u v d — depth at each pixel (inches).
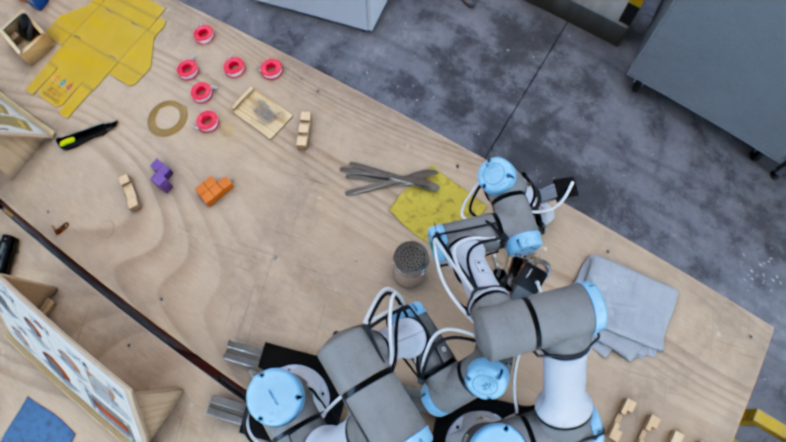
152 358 42.26
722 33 64.94
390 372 26.06
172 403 40.35
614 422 39.77
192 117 49.76
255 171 47.77
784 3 55.45
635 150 83.15
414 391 39.84
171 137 49.07
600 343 42.24
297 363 40.37
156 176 45.68
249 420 38.95
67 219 46.42
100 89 51.11
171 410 40.87
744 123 75.24
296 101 50.16
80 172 48.01
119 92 50.92
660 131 84.32
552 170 82.02
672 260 76.97
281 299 43.89
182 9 54.32
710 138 83.92
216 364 42.12
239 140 48.84
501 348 26.99
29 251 45.41
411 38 90.55
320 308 43.62
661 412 40.37
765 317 73.70
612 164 82.33
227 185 46.33
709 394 40.71
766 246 77.48
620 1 81.32
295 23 91.96
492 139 83.87
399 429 24.45
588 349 28.50
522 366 41.88
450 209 46.35
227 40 52.74
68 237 45.83
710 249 77.46
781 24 58.01
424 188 46.60
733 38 64.45
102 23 53.95
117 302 75.61
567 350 27.97
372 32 91.06
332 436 28.41
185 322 43.27
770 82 66.16
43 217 46.52
